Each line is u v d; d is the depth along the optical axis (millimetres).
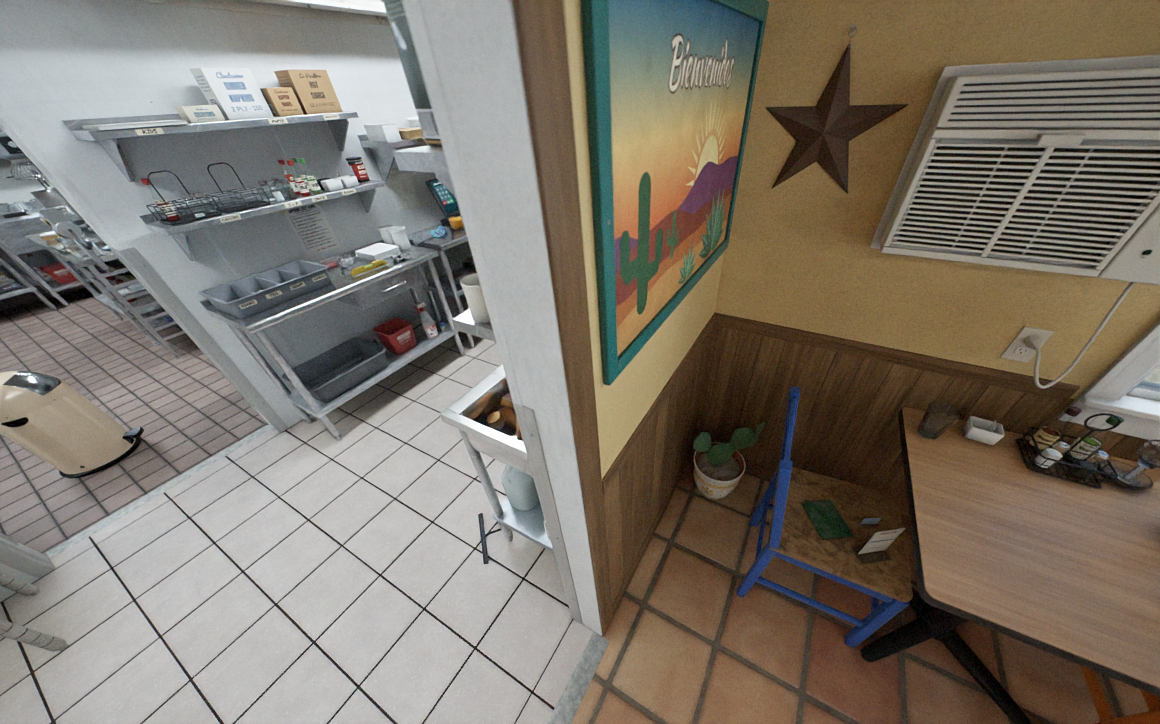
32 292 4332
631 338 826
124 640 1550
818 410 1636
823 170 1151
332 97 2061
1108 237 884
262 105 1848
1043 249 946
